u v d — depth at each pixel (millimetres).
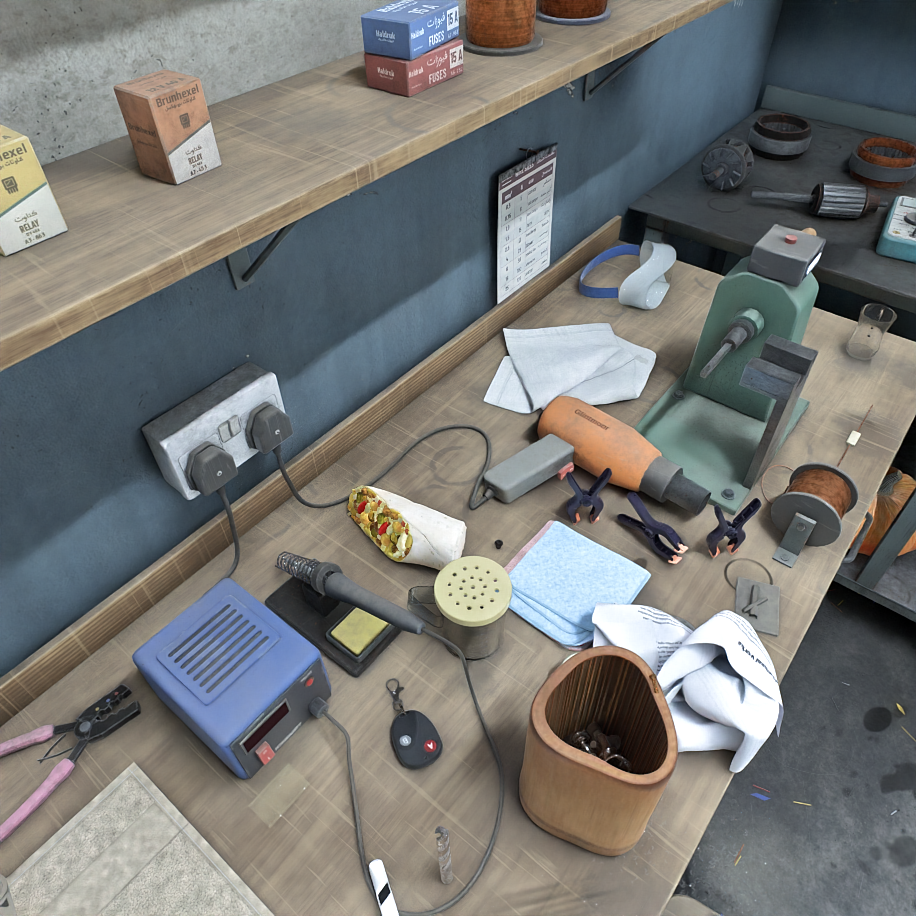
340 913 599
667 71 1302
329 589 726
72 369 633
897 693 1585
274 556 865
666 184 1442
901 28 1499
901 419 1025
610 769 511
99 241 451
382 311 949
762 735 637
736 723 636
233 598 710
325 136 567
